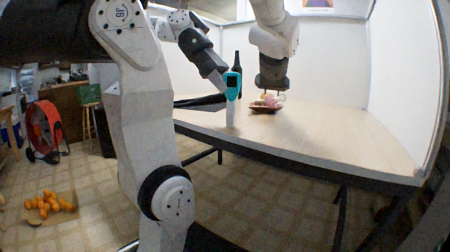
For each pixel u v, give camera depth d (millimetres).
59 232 444
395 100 326
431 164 88
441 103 71
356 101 785
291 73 1049
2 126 723
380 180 184
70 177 1028
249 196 1127
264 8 230
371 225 562
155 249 316
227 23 1267
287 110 671
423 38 108
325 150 289
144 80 227
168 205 270
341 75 824
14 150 772
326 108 745
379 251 335
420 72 153
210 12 3429
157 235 320
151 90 241
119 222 750
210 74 413
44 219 448
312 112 643
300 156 288
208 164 1600
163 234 323
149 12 808
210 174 1427
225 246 540
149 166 283
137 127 255
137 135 257
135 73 212
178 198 292
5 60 55
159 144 298
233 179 1353
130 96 215
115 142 285
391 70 356
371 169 193
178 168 329
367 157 234
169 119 311
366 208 732
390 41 326
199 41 414
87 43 155
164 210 265
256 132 406
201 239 575
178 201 293
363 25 631
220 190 1205
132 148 250
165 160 315
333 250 391
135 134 253
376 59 545
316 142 332
